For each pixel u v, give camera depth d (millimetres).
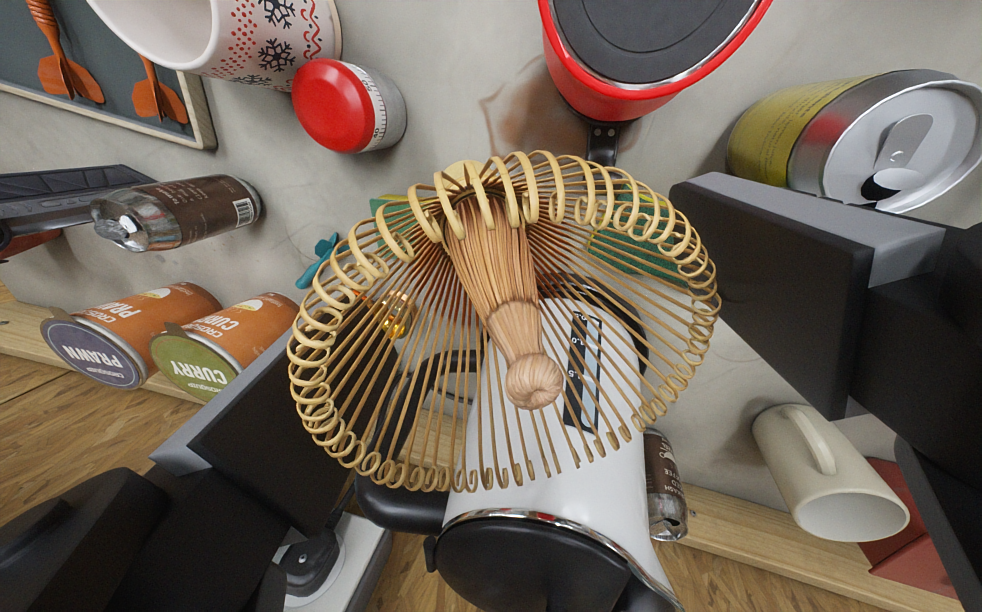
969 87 129
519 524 153
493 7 234
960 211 244
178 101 303
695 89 236
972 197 239
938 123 139
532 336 56
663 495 328
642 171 267
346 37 259
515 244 75
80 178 317
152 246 266
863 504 305
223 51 195
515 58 246
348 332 63
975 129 138
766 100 211
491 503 166
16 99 340
